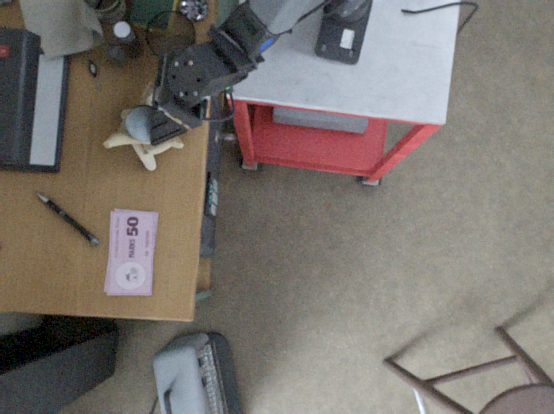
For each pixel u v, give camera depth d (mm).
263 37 1013
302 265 2176
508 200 2198
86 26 1269
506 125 2219
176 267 1278
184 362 1715
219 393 1923
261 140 1988
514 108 2224
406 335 2159
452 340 2158
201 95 1022
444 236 2186
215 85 1035
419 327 2161
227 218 2188
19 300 1271
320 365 2149
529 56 2239
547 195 2200
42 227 1283
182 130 1167
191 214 1286
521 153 2211
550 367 2153
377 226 2188
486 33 2245
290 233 2184
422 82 1271
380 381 2146
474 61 2237
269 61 1273
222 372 2116
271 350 2152
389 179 2202
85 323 2157
